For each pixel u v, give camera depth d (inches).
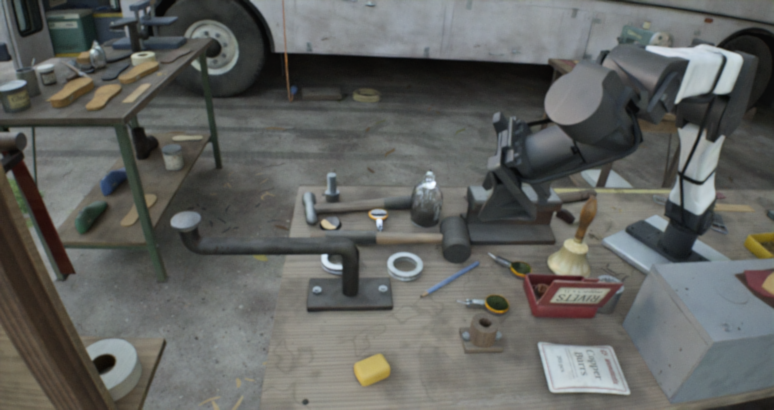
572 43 144.97
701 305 22.88
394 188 41.64
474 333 25.68
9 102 54.29
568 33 143.02
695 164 27.18
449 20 138.39
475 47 142.92
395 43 139.86
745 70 21.57
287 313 27.72
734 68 21.45
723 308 22.73
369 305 28.17
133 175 61.83
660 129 80.84
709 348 20.95
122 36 140.56
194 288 72.41
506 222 36.03
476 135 134.39
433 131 134.78
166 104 139.69
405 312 28.48
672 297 23.91
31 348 18.45
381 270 31.74
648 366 25.68
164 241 82.00
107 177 77.89
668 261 33.74
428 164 115.99
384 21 135.92
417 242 33.49
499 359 25.80
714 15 143.17
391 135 130.15
